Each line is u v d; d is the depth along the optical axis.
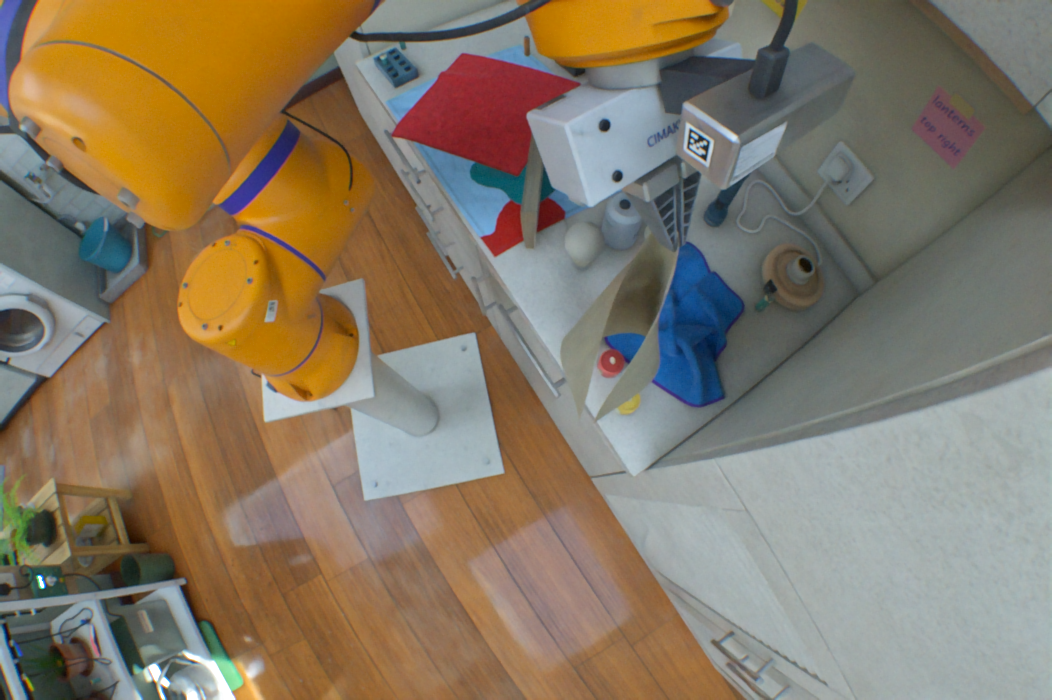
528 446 1.477
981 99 0.315
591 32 0.143
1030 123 0.268
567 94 0.192
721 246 0.719
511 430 1.494
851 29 0.427
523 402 1.520
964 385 0.120
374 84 0.856
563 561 1.367
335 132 1.909
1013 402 0.093
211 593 1.313
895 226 0.556
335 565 1.363
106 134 0.078
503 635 1.297
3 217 0.997
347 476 1.453
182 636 1.179
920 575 0.168
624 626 1.298
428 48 0.888
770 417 0.350
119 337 1.629
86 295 1.512
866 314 0.445
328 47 0.148
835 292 0.694
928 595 0.164
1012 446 0.097
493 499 1.429
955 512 0.134
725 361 0.661
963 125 0.359
